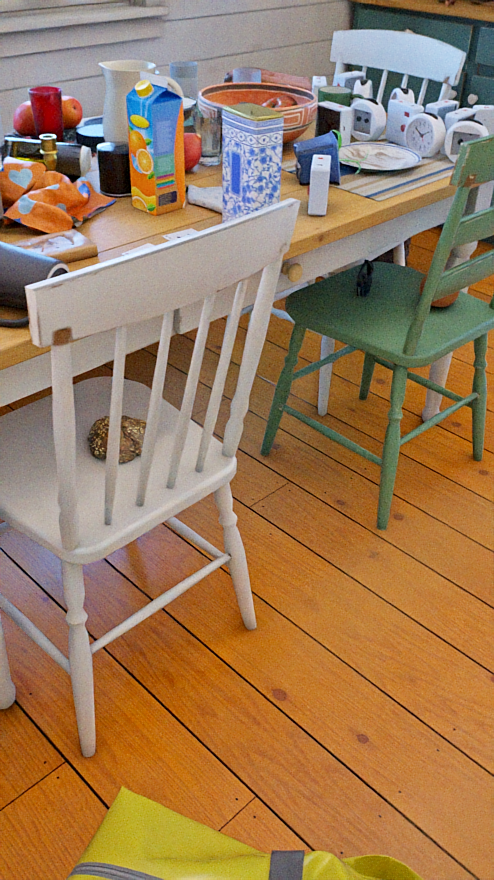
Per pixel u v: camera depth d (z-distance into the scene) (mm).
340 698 1510
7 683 1440
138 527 1232
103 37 2605
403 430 2244
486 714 1489
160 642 1609
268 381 2443
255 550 1833
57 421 990
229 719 1467
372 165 1699
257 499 1982
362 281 1868
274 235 1069
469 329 1781
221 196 1505
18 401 2317
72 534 1151
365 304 1871
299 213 1472
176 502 1278
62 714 1467
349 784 1368
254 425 2245
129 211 1459
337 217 1460
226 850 1056
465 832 1304
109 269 873
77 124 1889
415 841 1290
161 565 1786
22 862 1248
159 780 1366
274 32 3128
